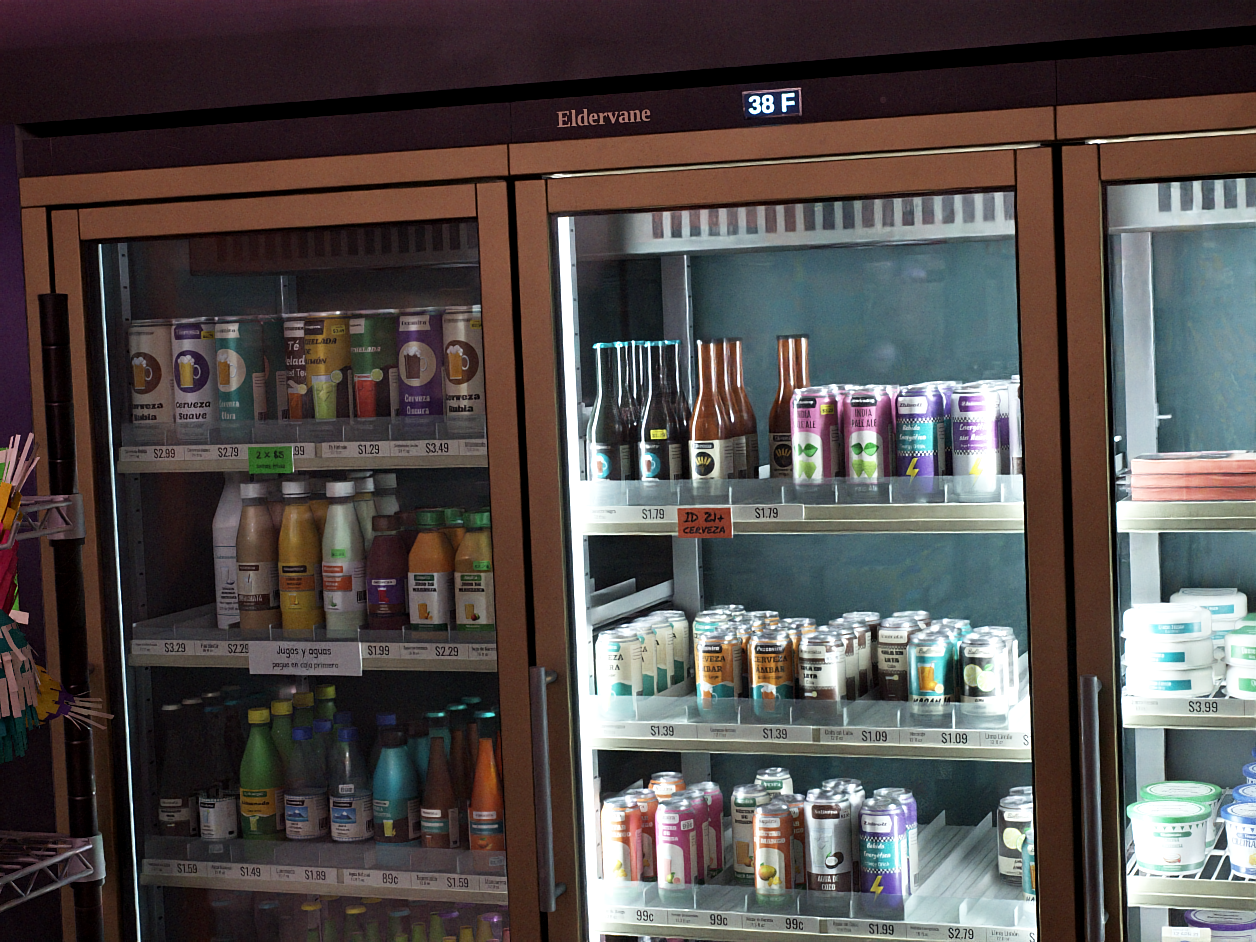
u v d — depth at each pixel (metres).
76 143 3.456
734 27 3.077
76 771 2.088
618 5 3.131
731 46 3.080
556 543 3.221
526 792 3.266
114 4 3.402
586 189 3.167
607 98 3.159
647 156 3.128
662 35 3.112
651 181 3.133
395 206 3.269
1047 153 2.945
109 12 3.406
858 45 3.020
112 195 3.423
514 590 3.249
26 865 3.570
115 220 3.429
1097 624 2.968
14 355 3.508
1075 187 2.936
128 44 3.399
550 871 3.200
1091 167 2.928
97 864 2.096
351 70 3.277
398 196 3.266
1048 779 3.005
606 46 3.141
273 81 3.321
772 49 3.061
